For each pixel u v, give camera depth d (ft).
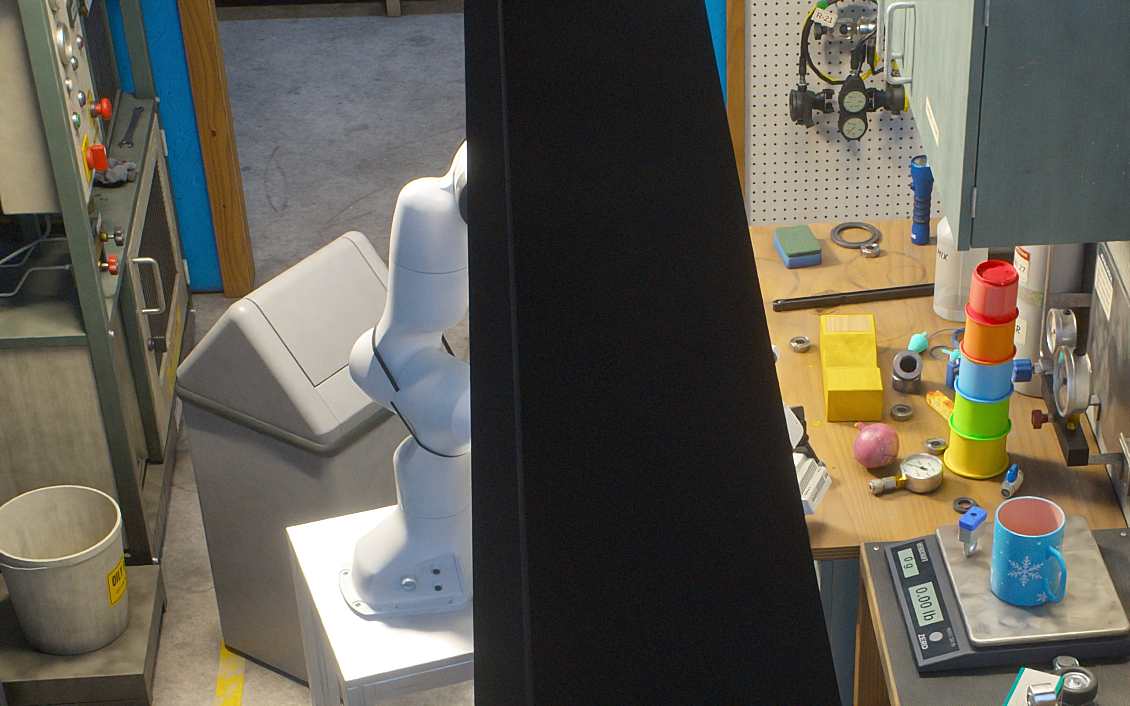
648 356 0.689
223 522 15.169
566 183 0.768
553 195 0.762
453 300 10.774
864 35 18.247
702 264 0.729
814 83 18.807
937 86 11.217
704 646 0.587
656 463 0.647
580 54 0.840
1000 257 13.891
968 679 10.921
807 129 19.046
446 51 22.914
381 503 14.830
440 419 10.876
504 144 0.645
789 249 13.981
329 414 14.169
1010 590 11.036
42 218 16.015
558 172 0.774
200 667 15.806
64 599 15.090
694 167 0.776
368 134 21.608
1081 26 10.311
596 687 0.574
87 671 15.286
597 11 0.867
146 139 17.168
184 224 19.035
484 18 0.694
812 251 13.976
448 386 10.858
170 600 16.358
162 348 16.674
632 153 0.784
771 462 0.648
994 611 11.039
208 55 18.126
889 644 11.116
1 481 15.769
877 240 14.254
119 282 15.697
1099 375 12.431
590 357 0.688
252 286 19.476
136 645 15.489
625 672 0.579
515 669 0.467
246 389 14.295
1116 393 12.082
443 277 10.682
